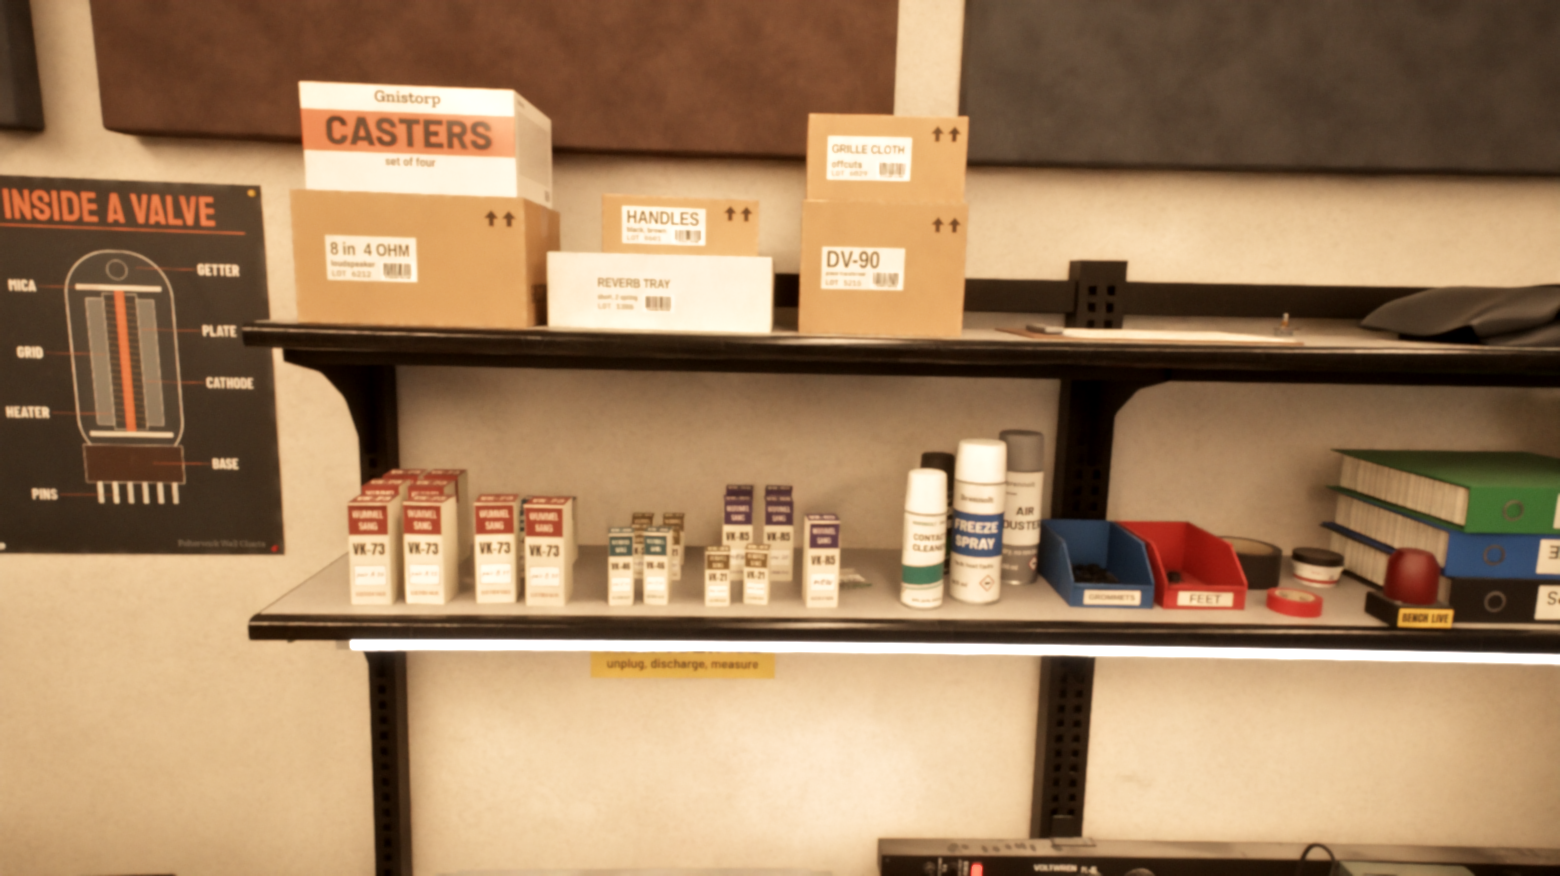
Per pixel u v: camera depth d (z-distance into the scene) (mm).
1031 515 1292
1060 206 1459
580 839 1597
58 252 1414
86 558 1490
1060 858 1518
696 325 1152
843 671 1567
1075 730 1534
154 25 1319
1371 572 1352
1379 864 1506
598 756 1575
